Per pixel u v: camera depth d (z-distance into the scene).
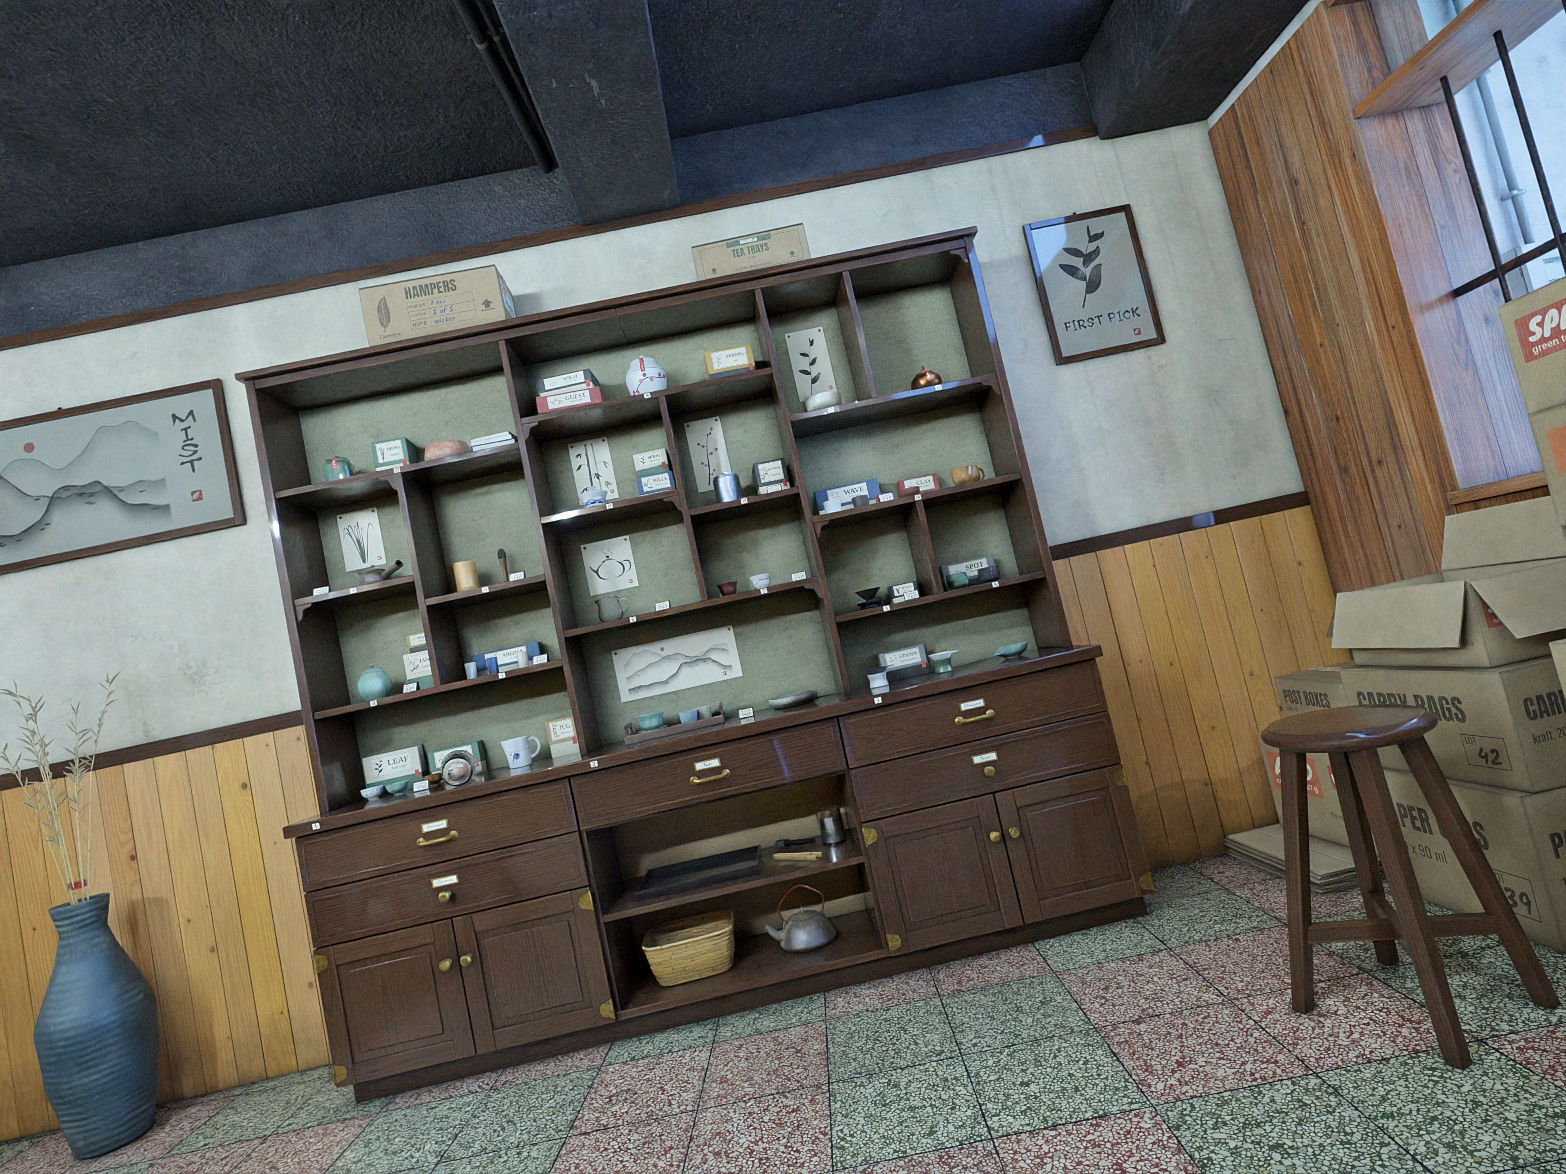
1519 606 1.744
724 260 2.530
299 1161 1.974
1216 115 2.819
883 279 2.653
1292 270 2.610
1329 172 2.386
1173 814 2.660
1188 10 2.271
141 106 2.189
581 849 2.229
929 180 2.824
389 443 2.571
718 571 2.677
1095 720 2.291
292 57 2.139
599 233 2.774
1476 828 1.834
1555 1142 1.213
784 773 2.259
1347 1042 1.552
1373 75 2.273
